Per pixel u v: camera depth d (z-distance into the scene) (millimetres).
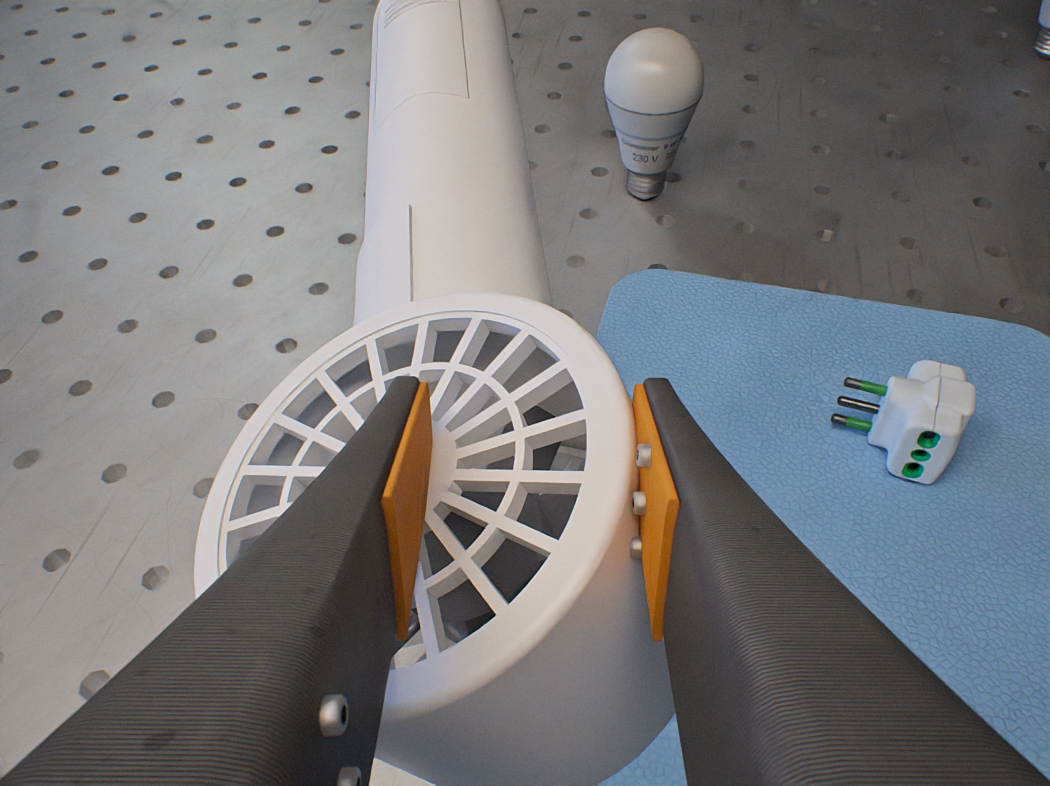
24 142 629
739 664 59
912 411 363
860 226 522
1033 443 398
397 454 87
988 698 317
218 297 499
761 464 396
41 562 378
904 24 708
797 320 462
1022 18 708
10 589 369
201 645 58
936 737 51
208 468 411
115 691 54
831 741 50
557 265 507
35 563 377
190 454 417
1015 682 321
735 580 66
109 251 533
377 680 77
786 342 450
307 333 474
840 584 66
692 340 454
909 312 463
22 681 339
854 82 645
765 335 454
